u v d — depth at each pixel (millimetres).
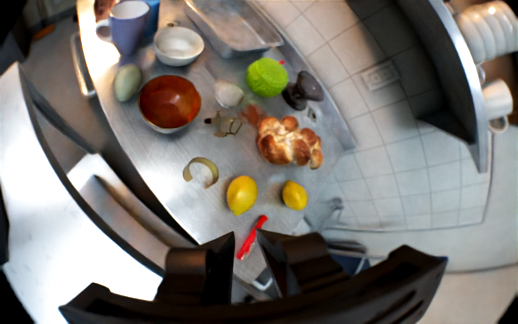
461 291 327
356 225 908
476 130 148
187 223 274
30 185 82
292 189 379
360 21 353
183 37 307
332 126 633
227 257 101
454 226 439
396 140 510
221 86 383
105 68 216
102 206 551
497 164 220
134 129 249
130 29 178
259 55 493
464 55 105
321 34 458
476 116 135
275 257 79
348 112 582
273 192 404
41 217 87
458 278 424
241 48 363
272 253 84
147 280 175
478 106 125
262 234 109
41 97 158
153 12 224
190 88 278
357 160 674
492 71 137
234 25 460
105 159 767
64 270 87
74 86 629
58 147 541
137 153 247
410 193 566
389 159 568
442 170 418
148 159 258
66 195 131
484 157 144
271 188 403
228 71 405
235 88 406
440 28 121
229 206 303
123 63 242
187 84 272
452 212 433
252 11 453
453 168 379
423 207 543
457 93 195
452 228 456
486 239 288
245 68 442
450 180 404
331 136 623
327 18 407
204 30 358
